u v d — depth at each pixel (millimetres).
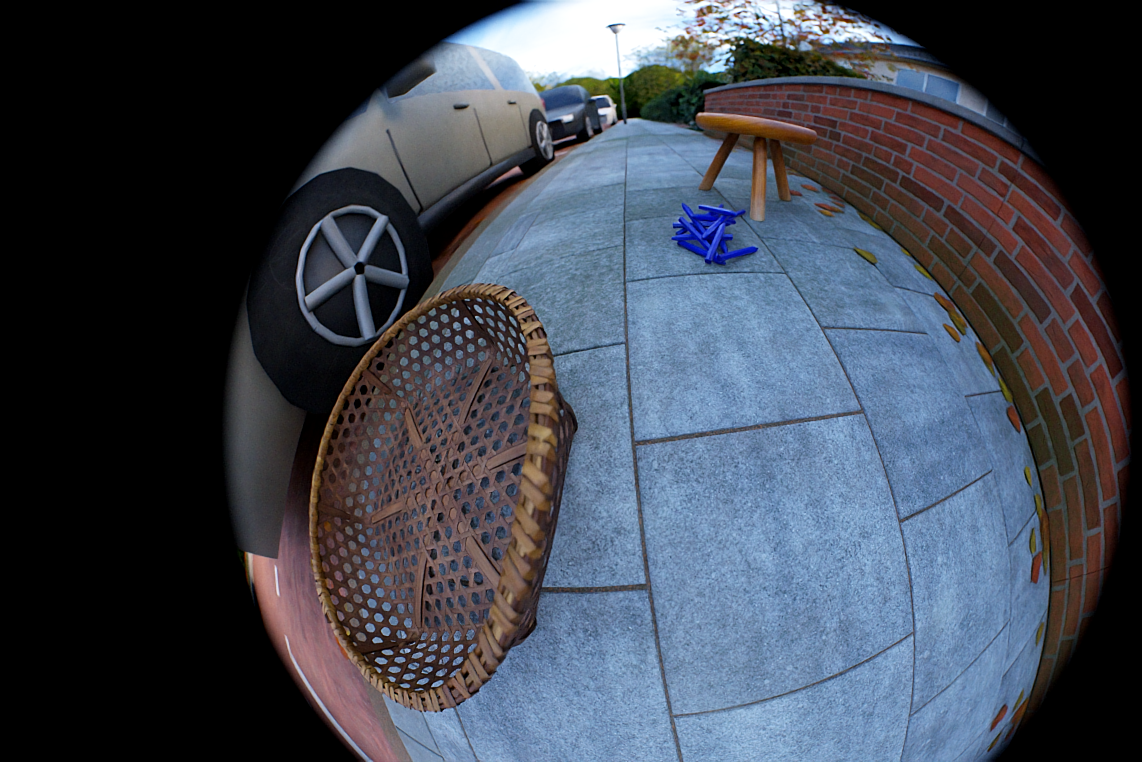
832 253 466
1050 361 165
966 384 320
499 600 111
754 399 307
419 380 347
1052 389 172
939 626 173
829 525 244
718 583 227
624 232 503
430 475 264
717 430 296
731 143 445
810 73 701
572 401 312
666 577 231
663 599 222
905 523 237
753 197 482
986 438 272
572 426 282
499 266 482
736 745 147
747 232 487
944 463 262
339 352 266
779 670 185
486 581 215
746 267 421
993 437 272
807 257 449
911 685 144
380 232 281
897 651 172
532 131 987
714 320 362
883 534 234
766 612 213
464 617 202
